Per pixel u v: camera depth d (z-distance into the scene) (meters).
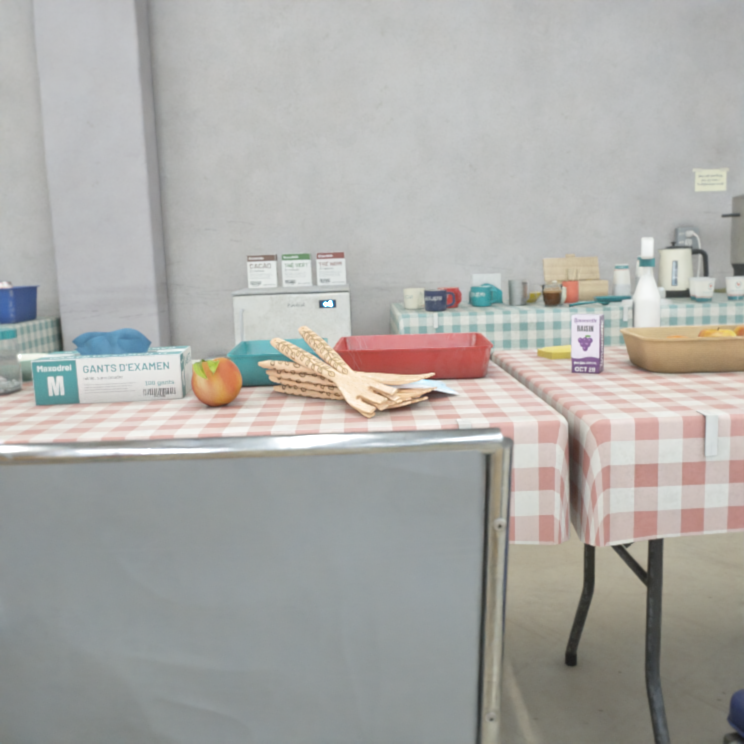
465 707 0.546
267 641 0.521
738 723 0.864
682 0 3.552
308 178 3.649
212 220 3.672
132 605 0.508
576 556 2.451
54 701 0.542
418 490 0.474
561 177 3.665
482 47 3.571
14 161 3.616
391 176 3.653
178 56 3.557
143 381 1.273
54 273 3.698
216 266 3.704
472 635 0.520
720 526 1.037
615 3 3.550
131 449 0.463
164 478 0.469
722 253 3.731
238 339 3.181
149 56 3.524
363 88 3.591
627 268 3.347
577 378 1.346
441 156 3.643
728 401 1.102
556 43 3.573
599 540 1.035
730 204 3.696
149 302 3.507
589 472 1.034
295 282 3.519
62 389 1.263
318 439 0.464
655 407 1.080
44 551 0.490
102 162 3.411
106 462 0.464
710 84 3.611
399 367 1.376
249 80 3.578
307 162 3.638
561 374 1.395
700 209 3.697
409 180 3.657
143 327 3.523
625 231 3.708
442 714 0.549
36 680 0.534
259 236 3.686
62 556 0.492
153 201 3.512
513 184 3.667
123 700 0.542
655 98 3.617
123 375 1.269
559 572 2.334
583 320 1.383
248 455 0.463
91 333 1.308
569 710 1.629
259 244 3.692
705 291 2.984
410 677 0.535
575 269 3.451
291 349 1.246
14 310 3.218
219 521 0.482
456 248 3.708
